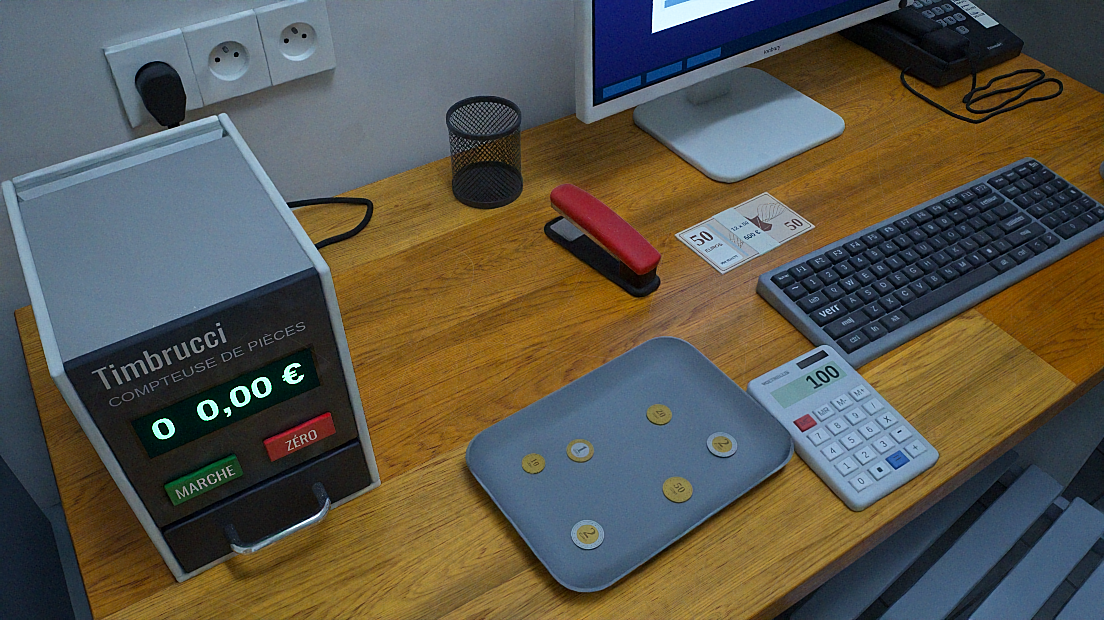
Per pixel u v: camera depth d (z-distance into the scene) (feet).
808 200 3.221
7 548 2.614
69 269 1.754
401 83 3.158
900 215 3.056
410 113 3.261
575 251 2.967
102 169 2.039
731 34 3.085
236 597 2.066
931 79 3.816
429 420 2.464
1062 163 3.421
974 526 3.239
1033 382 2.575
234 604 2.052
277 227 1.854
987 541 3.192
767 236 3.055
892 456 2.316
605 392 2.519
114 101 2.616
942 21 3.998
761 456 2.357
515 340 2.693
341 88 3.033
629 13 2.759
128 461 1.760
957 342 2.695
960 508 3.298
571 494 2.273
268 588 2.084
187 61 2.634
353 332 2.714
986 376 2.592
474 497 2.280
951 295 2.757
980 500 5.061
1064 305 2.820
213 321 1.669
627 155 3.424
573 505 2.249
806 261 2.856
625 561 2.120
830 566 2.164
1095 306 2.817
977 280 2.810
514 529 2.211
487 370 2.603
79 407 1.613
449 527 2.214
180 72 2.642
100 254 1.789
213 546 2.060
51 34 2.399
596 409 2.480
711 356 2.648
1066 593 4.620
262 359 1.798
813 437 2.351
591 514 2.229
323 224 3.102
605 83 2.863
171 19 2.564
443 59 3.195
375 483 2.282
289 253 1.792
